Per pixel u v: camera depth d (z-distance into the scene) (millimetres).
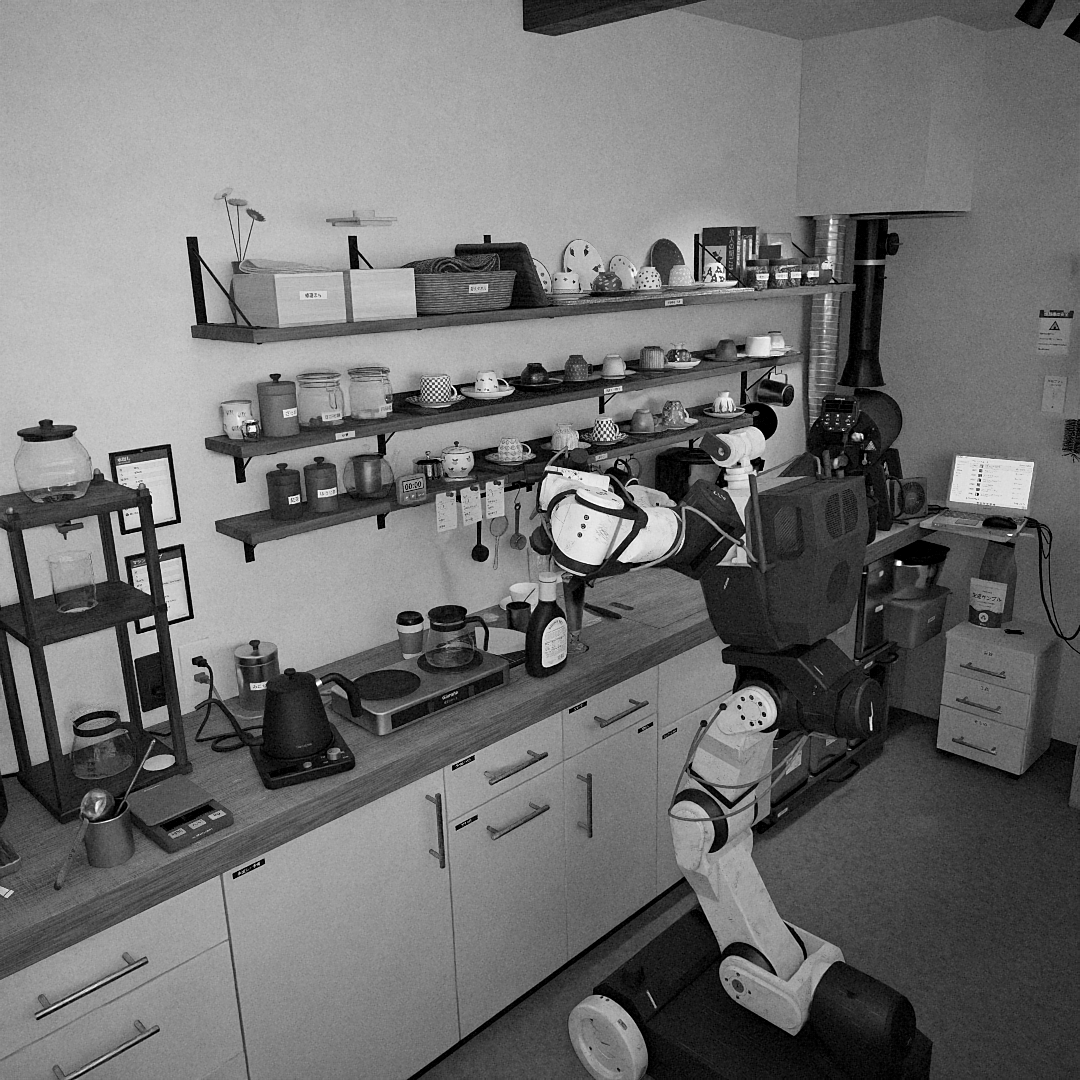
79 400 1821
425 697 2013
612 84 2650
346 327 1912
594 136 2638
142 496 1681
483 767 2085
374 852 1909
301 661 2278
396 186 2225
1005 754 3347
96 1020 1555
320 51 2034
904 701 3899
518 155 2462
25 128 1677
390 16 2135
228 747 1918
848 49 3132
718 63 2949
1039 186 3154
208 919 1669
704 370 2925
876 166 3149
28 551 1806
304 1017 1860
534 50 2437
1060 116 3069
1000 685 3307
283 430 1992
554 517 1553
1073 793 3188
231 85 1915
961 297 3404
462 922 2128
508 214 2474
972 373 3433
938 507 3581
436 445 2446
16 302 1716
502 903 2212
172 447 1964
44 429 1634
